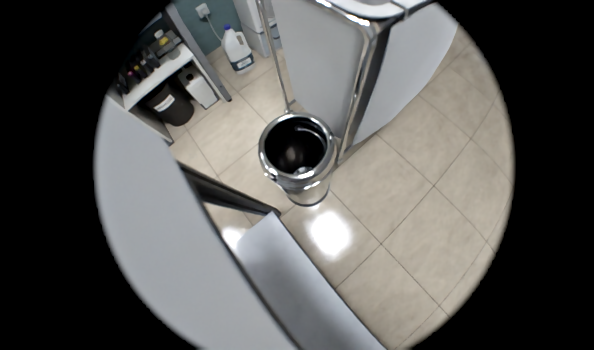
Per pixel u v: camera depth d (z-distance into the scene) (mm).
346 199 999
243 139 1173
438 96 1167
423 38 396
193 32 1264
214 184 383
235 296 147
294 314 646
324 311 643
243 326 126
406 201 969
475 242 859
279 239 742
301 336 617
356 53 410
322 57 517
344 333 610
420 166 1024
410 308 797
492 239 848
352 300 837
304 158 937
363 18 305
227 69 1395
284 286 683
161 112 1064
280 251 727
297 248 726
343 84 532
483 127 1068
